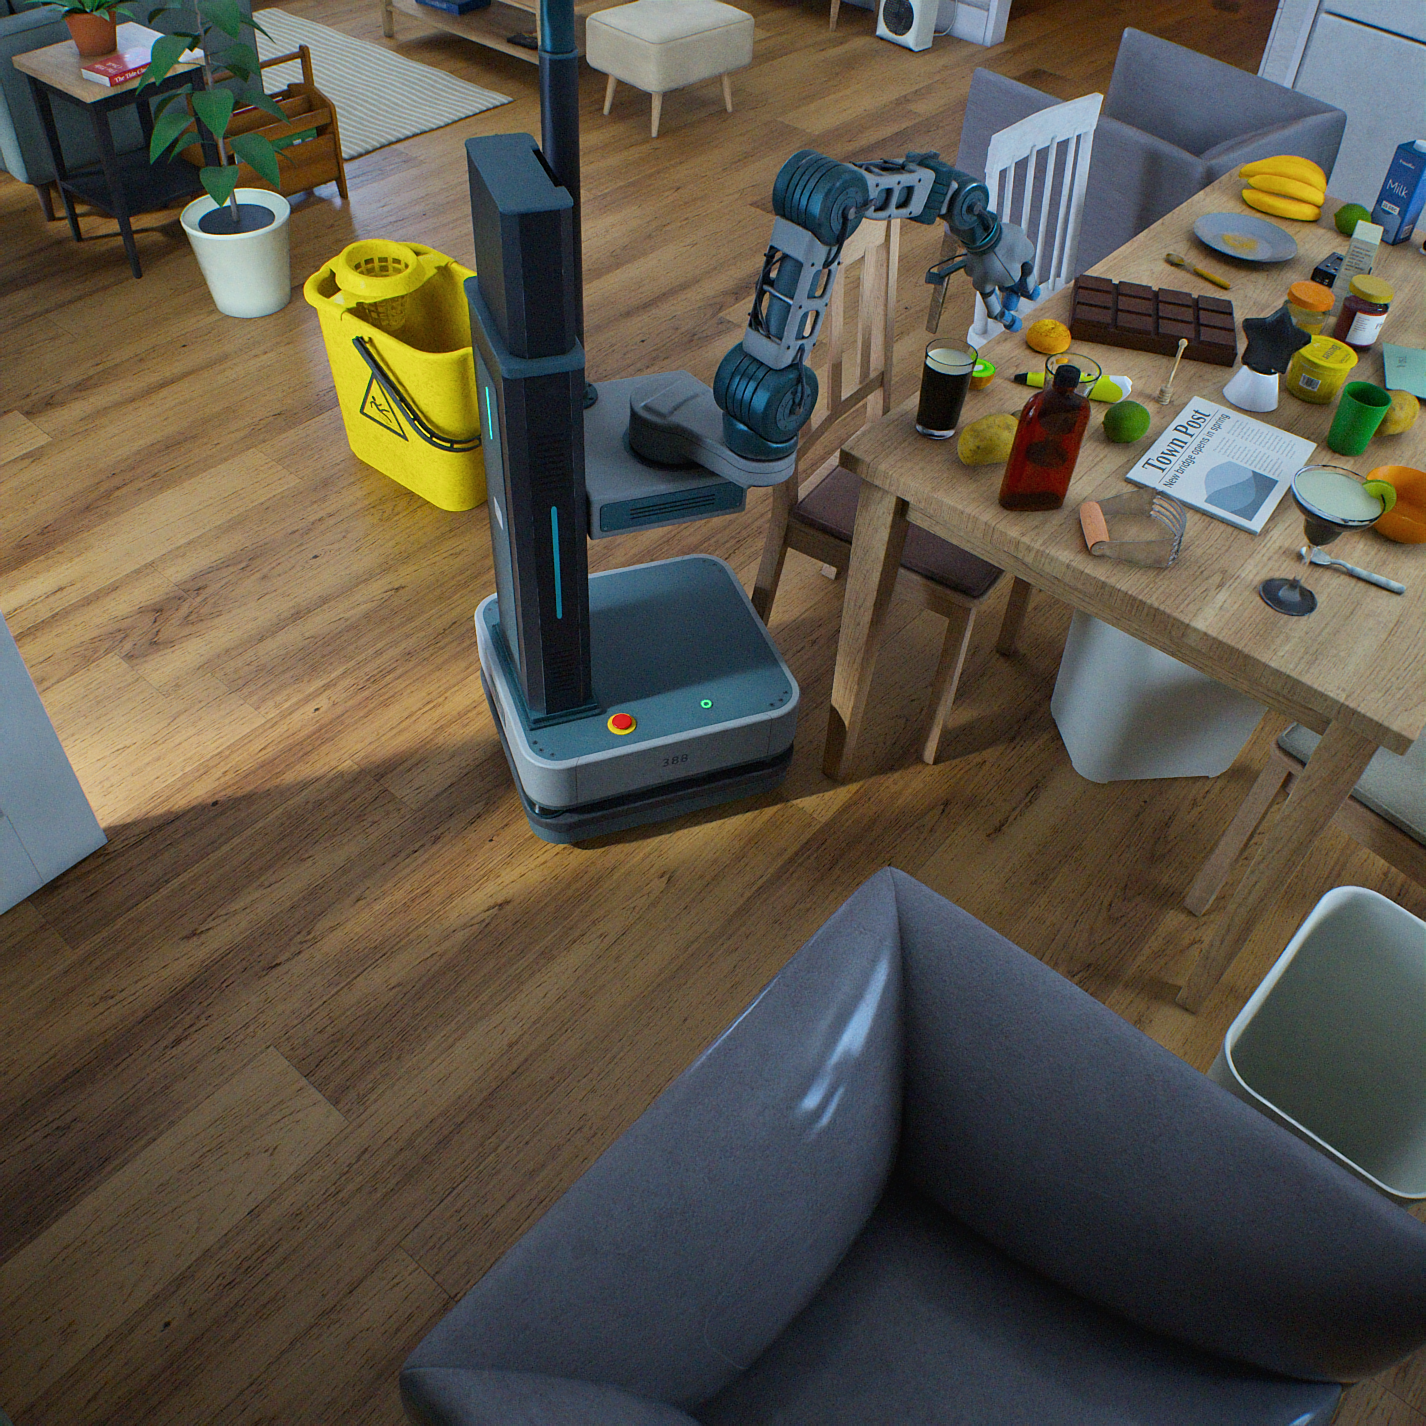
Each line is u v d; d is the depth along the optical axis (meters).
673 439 1.850
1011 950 1.276
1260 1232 1.125
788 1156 1.159
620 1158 1.104
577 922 2.120
